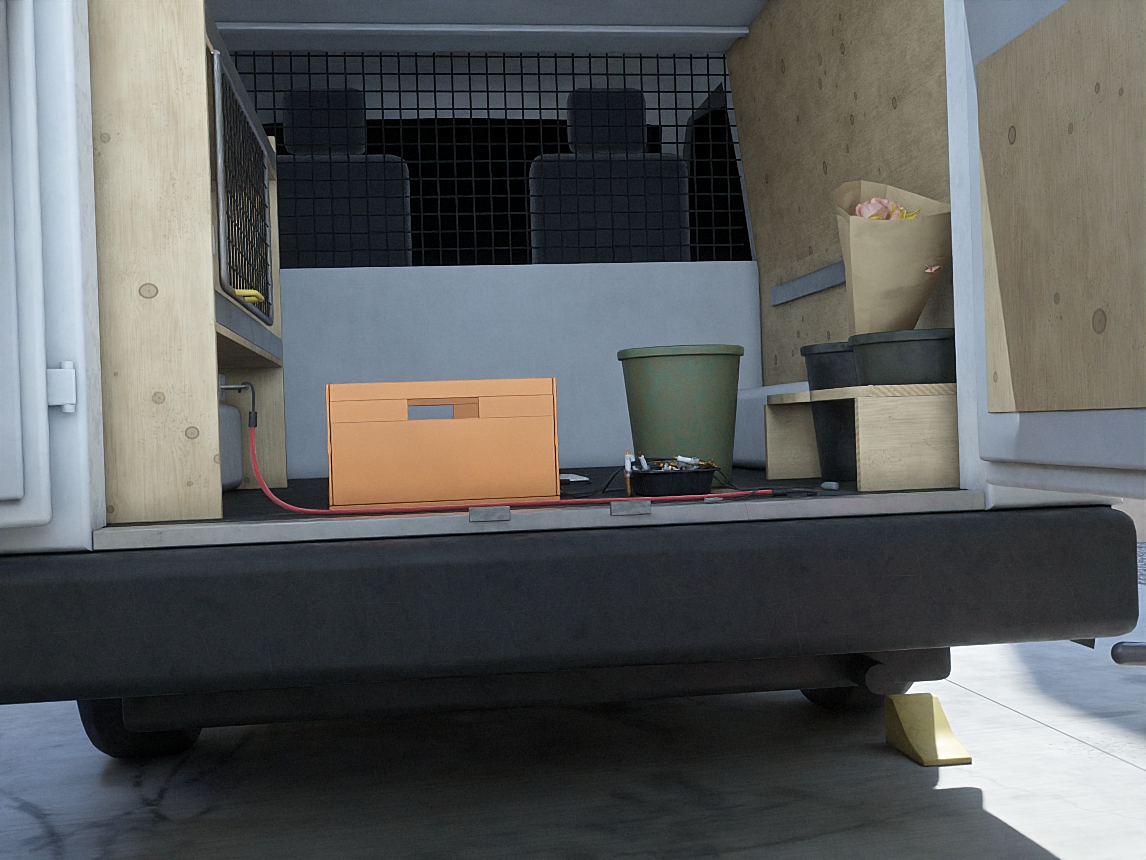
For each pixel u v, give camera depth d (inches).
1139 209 55.44
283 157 144.34
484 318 142.90
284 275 139.92
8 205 65.73
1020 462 68.73
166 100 75.05
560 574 70.68
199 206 75.30
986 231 71.07
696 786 93.56
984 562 74.05
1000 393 70.00
